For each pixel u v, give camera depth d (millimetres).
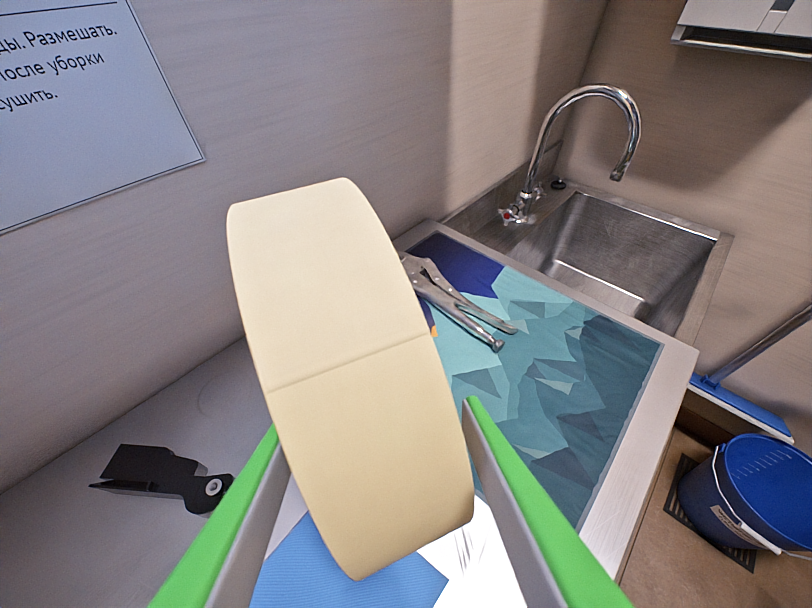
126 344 329
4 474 305
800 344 837
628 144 596
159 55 239
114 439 341
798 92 623
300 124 346
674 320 655
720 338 959
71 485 312
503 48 536
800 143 656
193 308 363
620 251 950
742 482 1024
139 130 252
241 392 377
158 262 312
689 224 831
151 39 232
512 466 67
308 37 308
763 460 956
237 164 320
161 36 235
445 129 532
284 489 77
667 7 676
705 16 574
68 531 287
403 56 399
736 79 667
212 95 276
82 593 259
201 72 262
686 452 1144
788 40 592
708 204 808
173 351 372
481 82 539
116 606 254
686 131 762
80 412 329
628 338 427
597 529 288
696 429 1174
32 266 247
